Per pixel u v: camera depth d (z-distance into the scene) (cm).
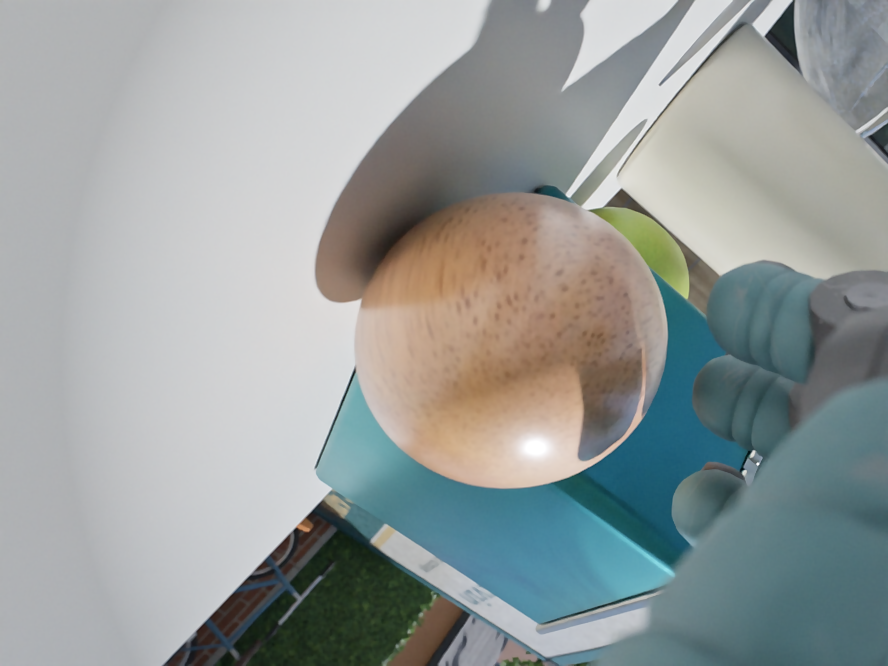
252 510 15.8
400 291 7.9
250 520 16.6
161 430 7.4
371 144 6.7
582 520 14.5
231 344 7.4
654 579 15.3
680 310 17.8
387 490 17.8
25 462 5.5
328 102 5.4
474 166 10.5
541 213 9.1
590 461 9.6
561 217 9.2
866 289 7.5
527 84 9.7
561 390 8.0
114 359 5.5
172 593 14.9
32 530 6.5
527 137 12.1
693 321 17.9
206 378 7.5
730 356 10.2
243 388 8.8
